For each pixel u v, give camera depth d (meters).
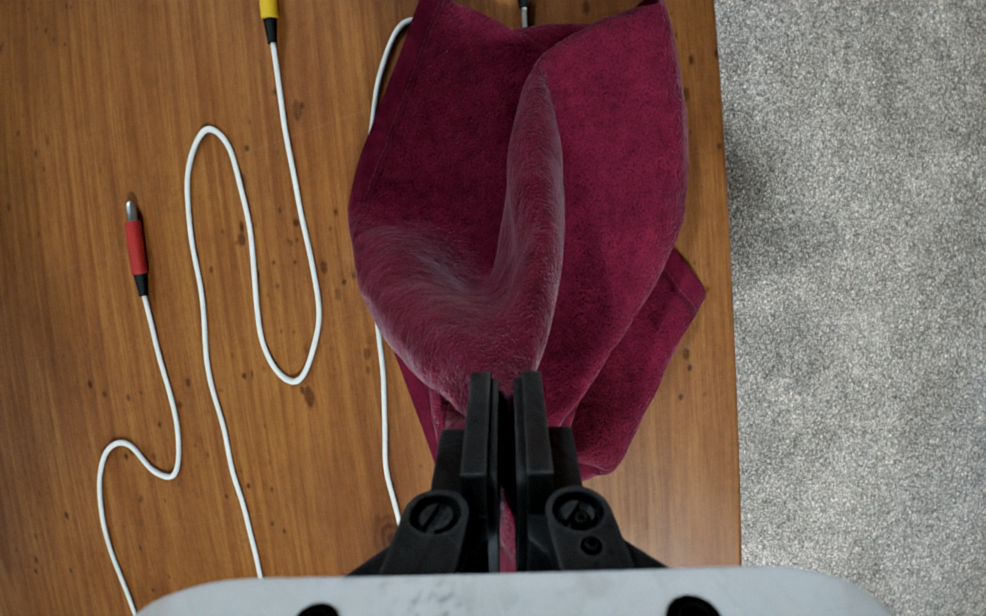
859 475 1.199
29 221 0.284
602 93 0.253
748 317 1.155
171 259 0.286
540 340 0.162
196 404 0.296
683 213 0.269
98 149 0.279
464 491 0.103
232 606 0.060
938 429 1.185
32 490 0.304
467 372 0.151
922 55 1.083
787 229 1.132
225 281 0.287
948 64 1.084
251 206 0.282
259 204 0.282
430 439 0.296
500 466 0.137
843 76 1.091
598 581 0.064
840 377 1.171
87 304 0.289
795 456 1.193
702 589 0.063
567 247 0.268
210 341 0.292
